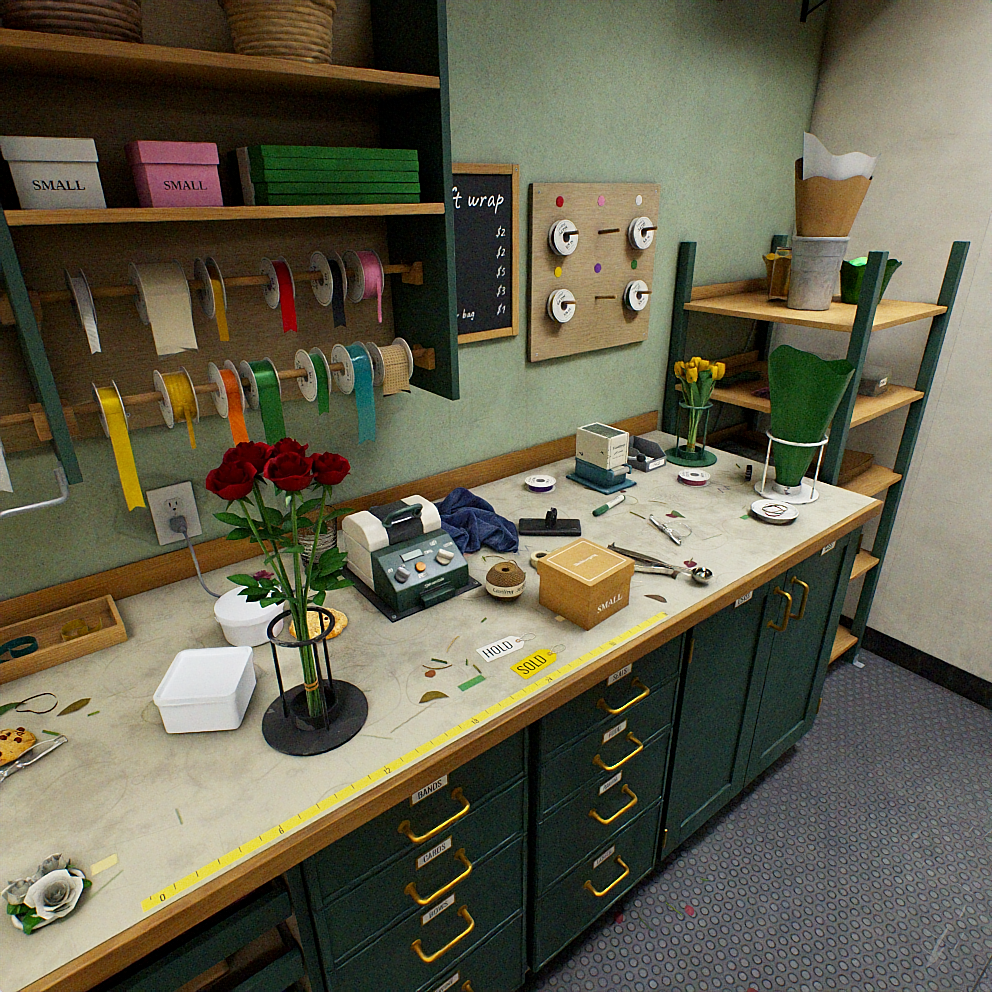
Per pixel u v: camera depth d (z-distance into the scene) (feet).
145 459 4.141
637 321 6.479
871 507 5.437
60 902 2.364
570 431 6.484
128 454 3.501
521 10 4.722
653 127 5.861
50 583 4.036
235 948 2.861
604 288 6.053
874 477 7.003
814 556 5.278
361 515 4.351
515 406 5.927
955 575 7.309
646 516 5.331
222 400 3.759
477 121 4.791
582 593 3.850
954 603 7.394
